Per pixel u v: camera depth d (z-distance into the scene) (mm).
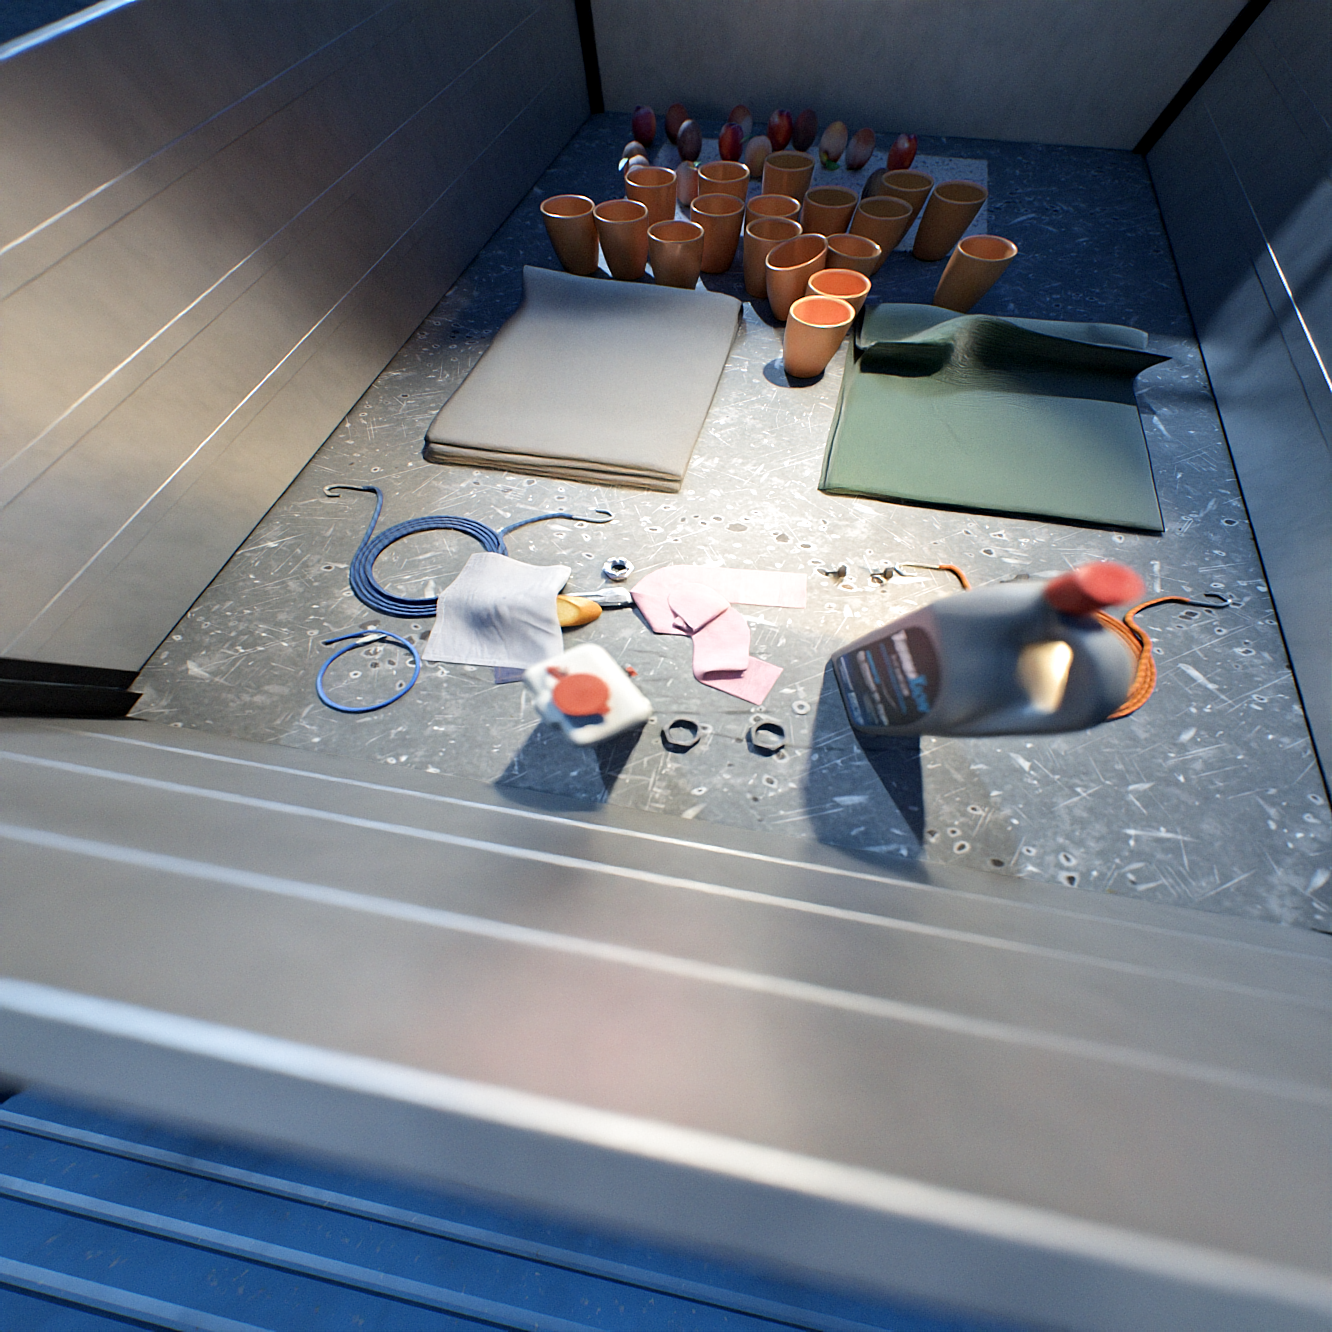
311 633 521
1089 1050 151
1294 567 523
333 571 555
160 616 503
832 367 707
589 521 586
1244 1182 107
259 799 269
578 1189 89
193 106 420
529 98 847
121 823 205
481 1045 110
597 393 659
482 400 636
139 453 449
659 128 1040
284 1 463
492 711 484
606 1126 94
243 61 445
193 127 424
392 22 570
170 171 416
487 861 233
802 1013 145
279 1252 634
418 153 656
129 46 374
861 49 917
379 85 577
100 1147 729
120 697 472
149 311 428
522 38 788
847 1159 95
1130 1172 104
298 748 461
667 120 962
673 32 936
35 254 356
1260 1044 175
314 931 146
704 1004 141
